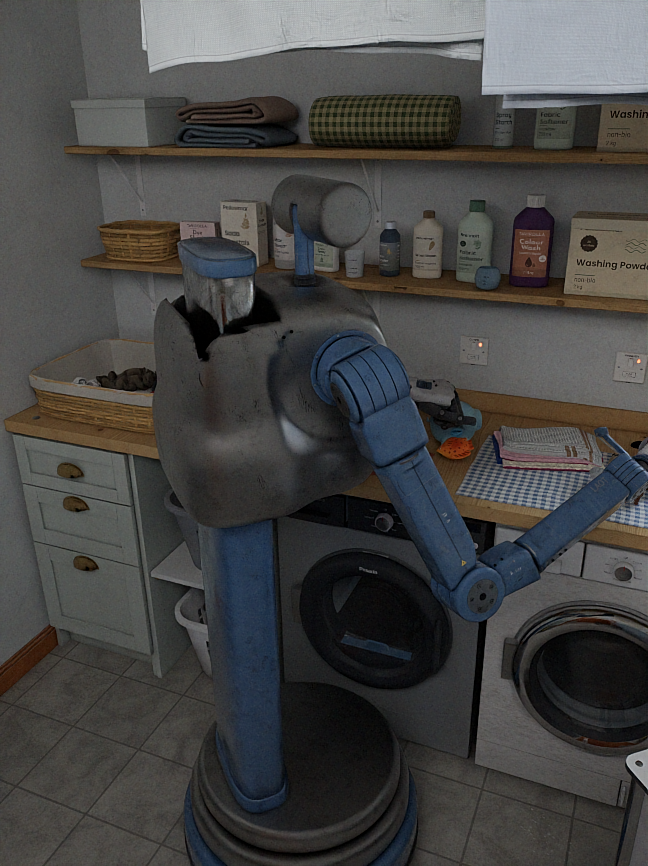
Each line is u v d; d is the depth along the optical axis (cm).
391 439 133.8
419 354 245.8
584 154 183.5
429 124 198.7
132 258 249.9
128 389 259.0
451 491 195.1
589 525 157.2
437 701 224.7
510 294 203.4
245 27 95.8
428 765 229.1
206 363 133.0
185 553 257.3
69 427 236.4
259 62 229.7
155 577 247.8
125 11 240.0
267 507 143.3
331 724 206.8
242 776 179.6
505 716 215.7
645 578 182.8
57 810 216.9
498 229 221.3
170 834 209.3
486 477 201.5
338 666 228.2
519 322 229.3
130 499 235.5
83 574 258.4
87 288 270.3
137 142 230.2
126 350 275.1
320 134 211.5
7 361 241.2
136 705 253.5
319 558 221.3
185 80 241.1
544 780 219.3
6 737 241.8
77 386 232.5
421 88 214.7
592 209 209.5
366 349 135.0
